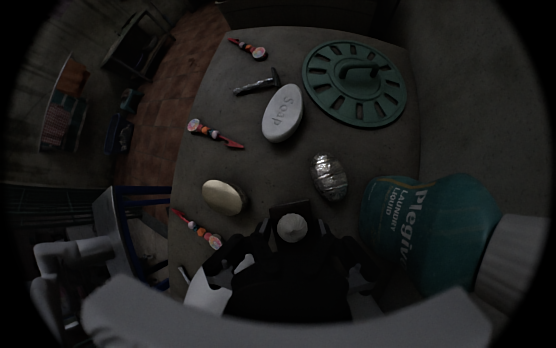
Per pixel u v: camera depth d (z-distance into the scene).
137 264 0.315
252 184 0.243
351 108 0.221
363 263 0.097
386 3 0.251
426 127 0.194
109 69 0.911
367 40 0.227
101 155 1.185
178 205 0.268
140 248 1.224
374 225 0.150
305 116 0.238
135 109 1.420
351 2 0.215
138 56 1.174
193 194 0.262
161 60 1.431
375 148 0.214
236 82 0.267
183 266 0.257
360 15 0.247
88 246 0.214
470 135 0.093
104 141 1.199
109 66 0.913
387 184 0.148
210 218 0.252
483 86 0.055
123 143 1.255
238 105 0.261
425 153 0.196
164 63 1.399
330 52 0.235
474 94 0.075
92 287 0.564
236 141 0.255
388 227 0.122
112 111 1.213
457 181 0.056
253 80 0.260
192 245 0.256
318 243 0.125
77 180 0.841
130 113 1.443
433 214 0.066
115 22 0.626
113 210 0.309
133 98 1.473
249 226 0.239
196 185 0.263
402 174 0.202
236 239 0.140
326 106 0.228
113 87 1.104
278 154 0.240
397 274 0.187
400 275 0.178
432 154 0.176
